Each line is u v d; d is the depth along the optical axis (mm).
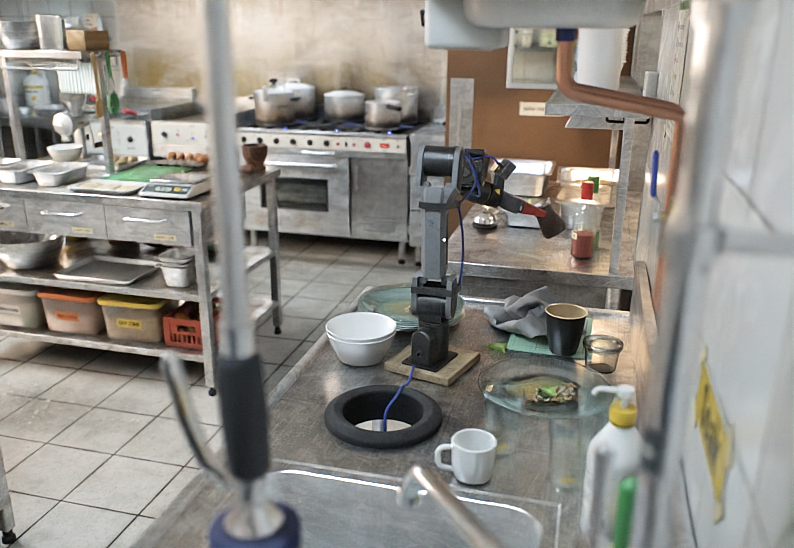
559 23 957
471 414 1366
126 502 2547
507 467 1204
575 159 3472
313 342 3835
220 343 536
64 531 2400
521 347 1643
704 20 390
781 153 600
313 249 5414
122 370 3512
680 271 435
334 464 1208
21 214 3222
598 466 542
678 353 449
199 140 5160
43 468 2738
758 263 643
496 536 1130
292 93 5027
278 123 5009
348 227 5038
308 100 5323
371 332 1634
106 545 2338
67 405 3189
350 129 4988
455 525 679
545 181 2988
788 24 616
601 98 1023
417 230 4912
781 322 554
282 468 1203
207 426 3030
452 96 3527
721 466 707
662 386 460
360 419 1419
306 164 4911
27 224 3235
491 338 1698
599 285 2089
